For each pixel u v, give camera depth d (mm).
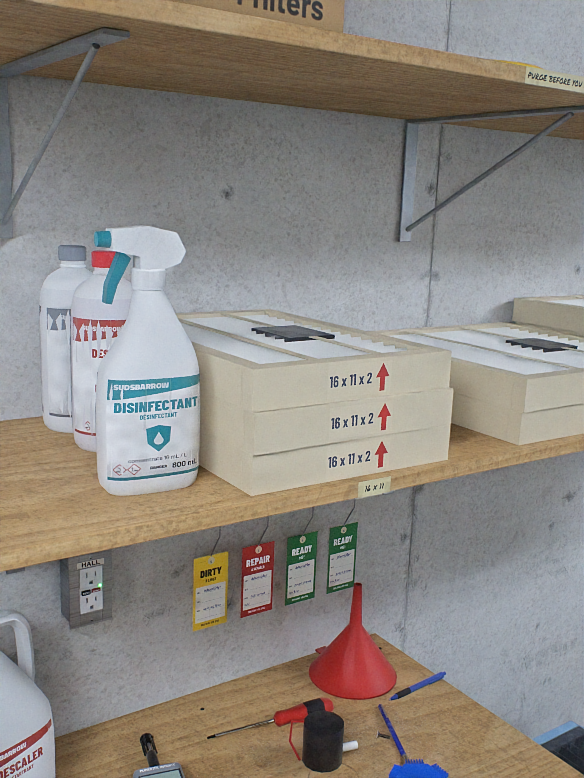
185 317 1215
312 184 1332
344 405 917
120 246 818
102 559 1202
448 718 1355
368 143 1378
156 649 1346
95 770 1199
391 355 954
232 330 1121
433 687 1440
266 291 1325
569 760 1786
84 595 1196
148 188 1179
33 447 1012
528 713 1974
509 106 1171
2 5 658
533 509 1825
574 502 1906
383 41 833
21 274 1104
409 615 1669
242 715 1341
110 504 837
